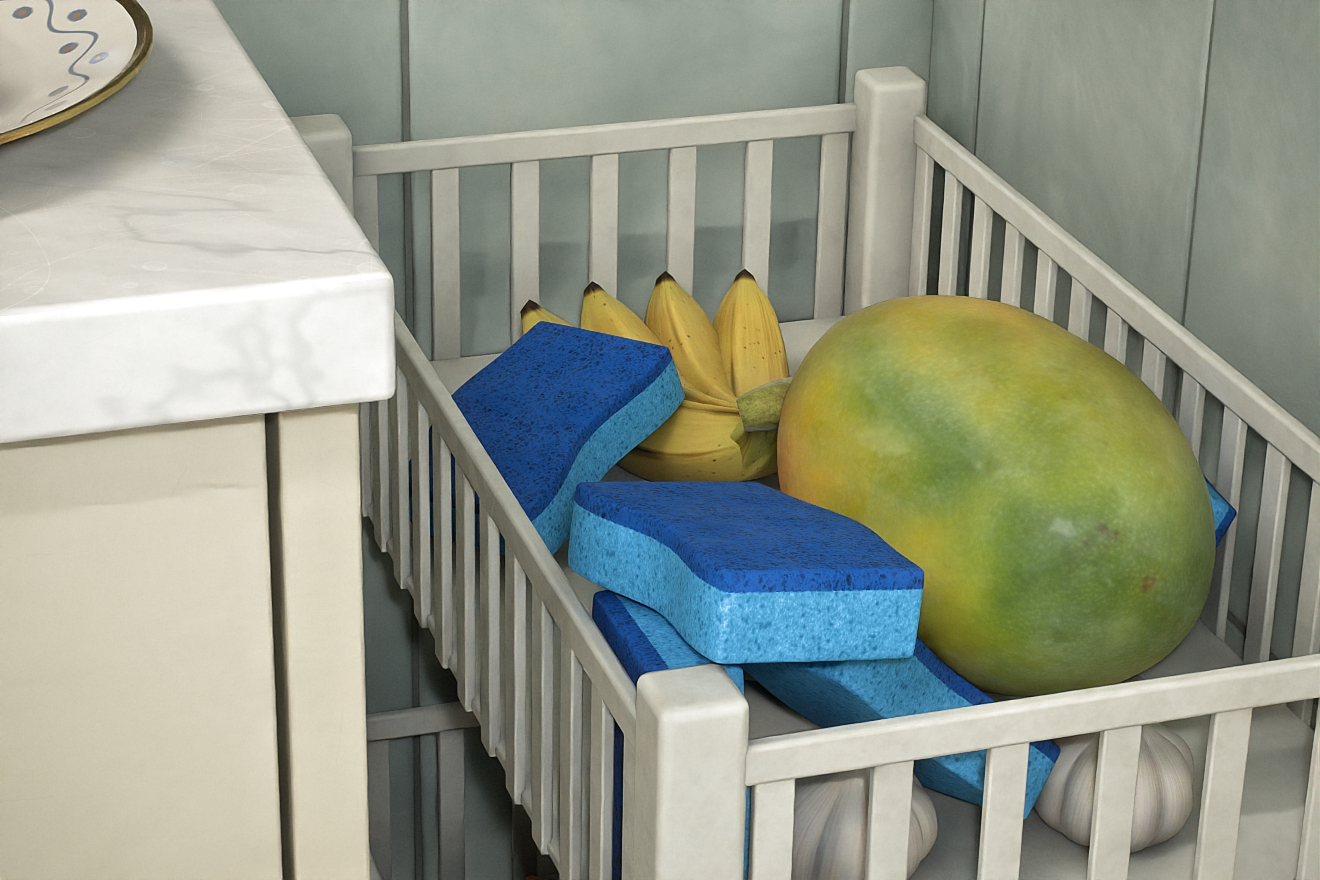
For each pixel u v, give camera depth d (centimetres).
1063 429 90.1
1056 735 85.7
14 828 72.0
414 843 145.7
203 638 71.5
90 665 70.9
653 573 87.5
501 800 146.2
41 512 68.9
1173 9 114.0
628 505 88.7
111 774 72.2
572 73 132.0
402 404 109.8
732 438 115.6
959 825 97.7
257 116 74.0
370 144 130.5
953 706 93.4
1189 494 91.2
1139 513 89.2
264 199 68.8
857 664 89.9
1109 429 90.5
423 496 108.0
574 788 92.2
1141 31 116.7
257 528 70.8
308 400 65.4
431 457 114.9
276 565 72.4
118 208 68.1
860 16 135.3
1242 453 106.7
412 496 109.0
